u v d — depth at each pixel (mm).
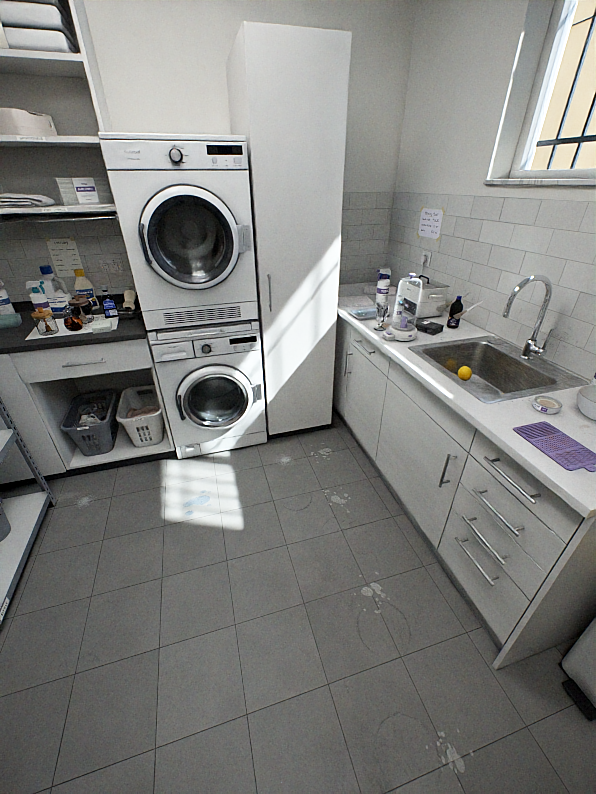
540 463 971
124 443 2316
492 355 1653
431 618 1472
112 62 1733
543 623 1185
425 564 1678
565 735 1160
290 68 1461
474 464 1252
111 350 1833
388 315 2001
